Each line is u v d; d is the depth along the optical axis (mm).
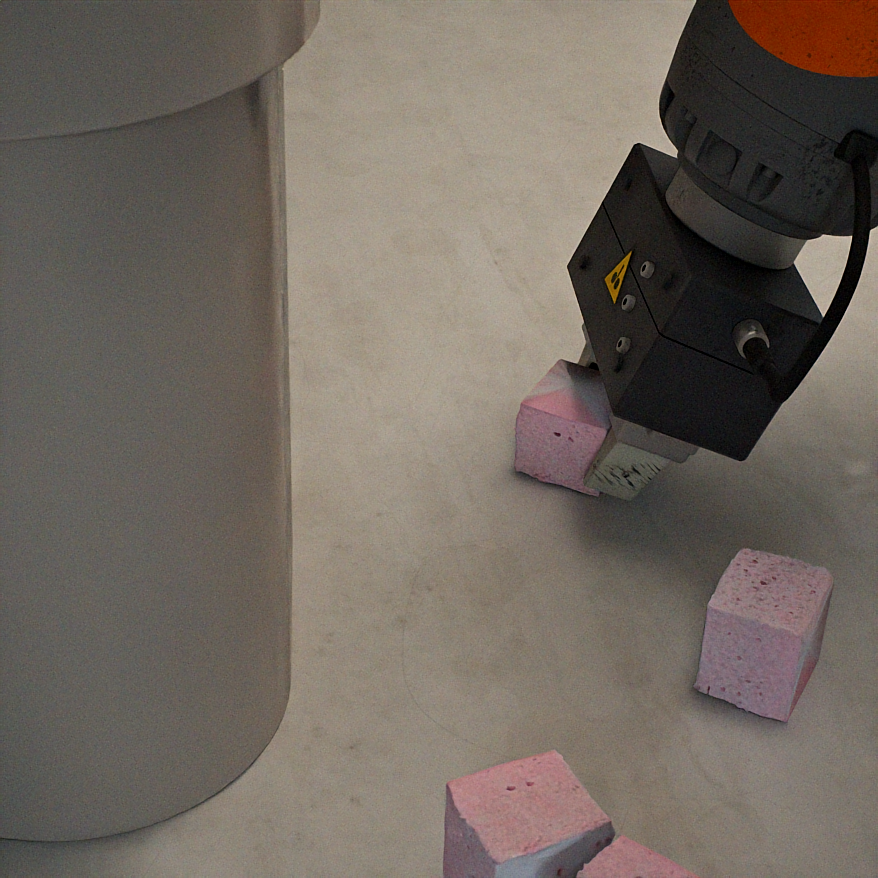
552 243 884
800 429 749
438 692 607
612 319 670
